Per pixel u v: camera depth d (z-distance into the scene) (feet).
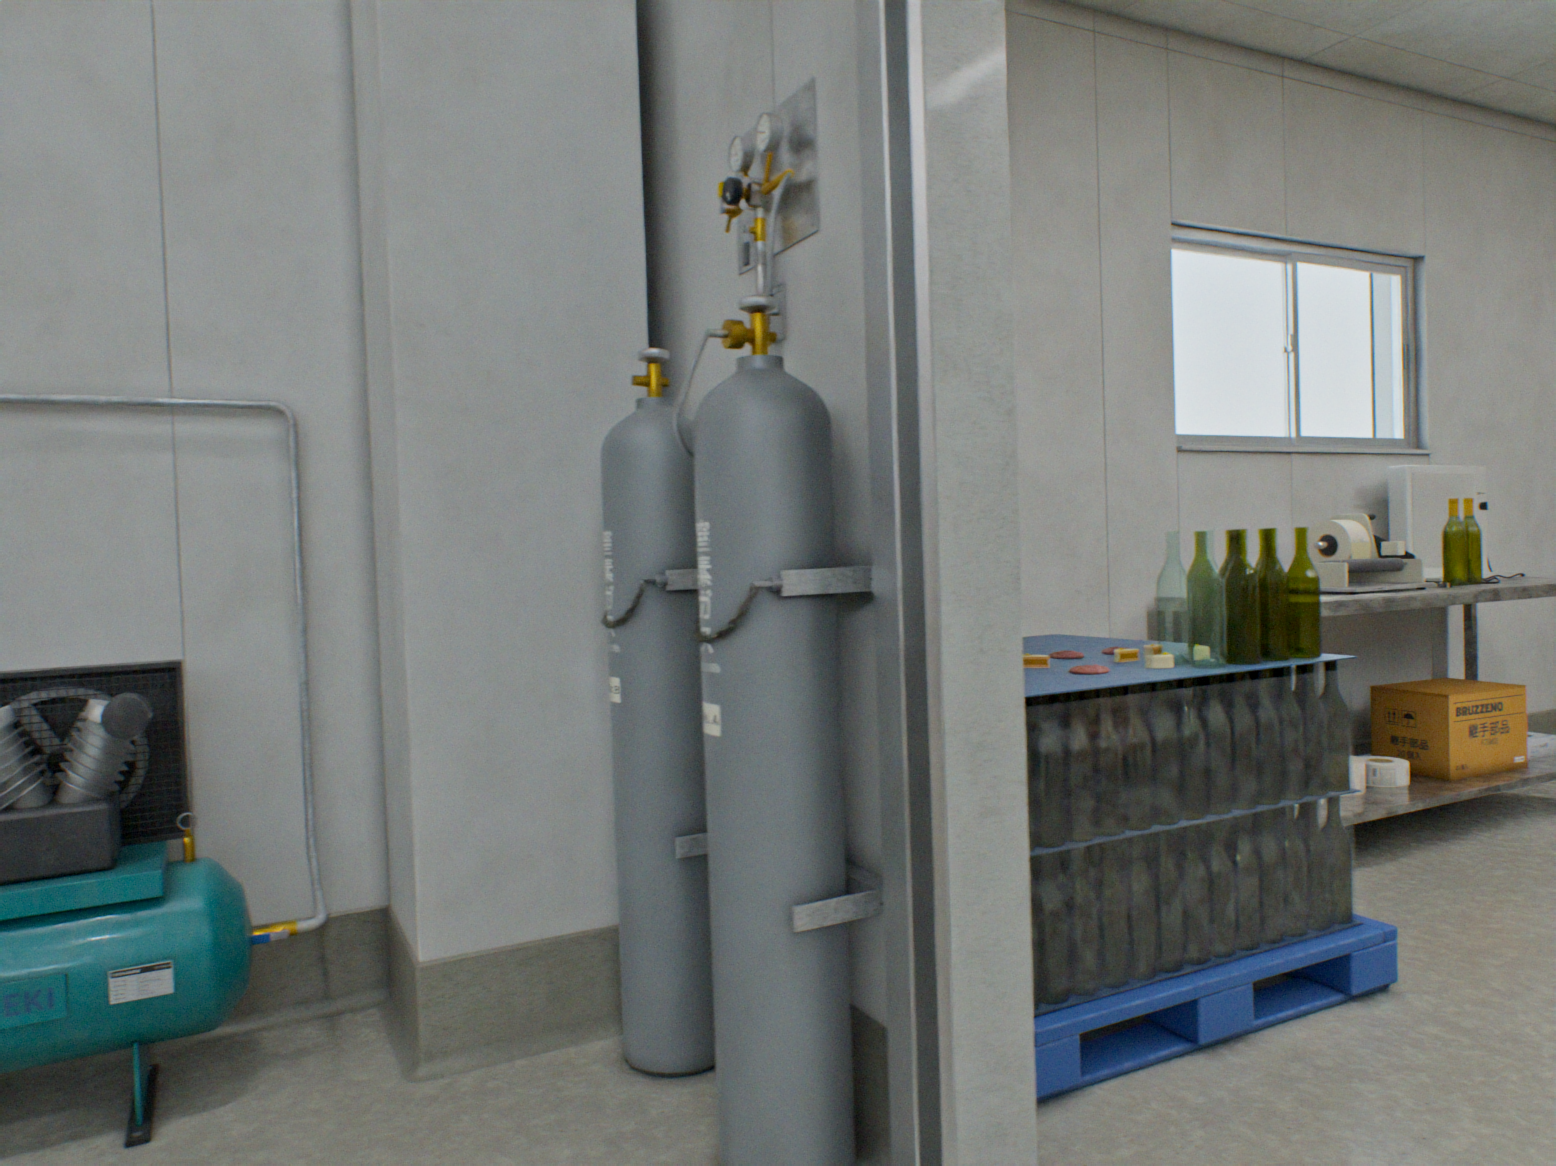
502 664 7.906
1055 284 12.120
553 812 8.085
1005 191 5.862
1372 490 14.583
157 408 8.238
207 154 8.373
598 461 8.216
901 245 5.711
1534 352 16.220
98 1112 7.281
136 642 8.189
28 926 6.722
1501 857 11.824
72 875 6.958
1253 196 13.516
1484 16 12.809
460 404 7.757
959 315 5.734
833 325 6.569
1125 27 12.549
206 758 8.405
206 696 8.402
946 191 5.690
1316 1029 7.888
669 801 7.422
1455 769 12.574
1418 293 15.149
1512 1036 7.678
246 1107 7.280
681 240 8.607
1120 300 12.551
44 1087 7.662
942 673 5.707
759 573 5.876
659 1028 7.472
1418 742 12.882
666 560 7.384
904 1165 5.762
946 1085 5.740
